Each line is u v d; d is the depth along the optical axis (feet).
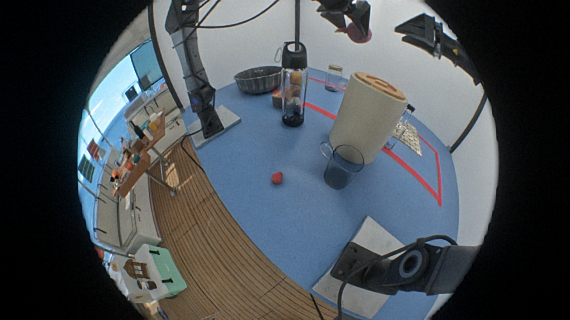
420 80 1.103
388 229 0.649
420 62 0.855
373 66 1.729
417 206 0.704
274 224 0.732
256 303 1.922
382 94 0.497
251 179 0.917
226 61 1.772
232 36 1.433
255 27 1.541
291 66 0.744
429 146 1.165
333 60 2.281
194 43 0.526
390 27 0.786
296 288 2.271
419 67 0.946
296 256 0.613
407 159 1.014
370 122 0.657
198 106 0.972
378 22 0.869
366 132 0.720
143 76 2.394
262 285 2.312
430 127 1.429
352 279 0.441
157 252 1.783
